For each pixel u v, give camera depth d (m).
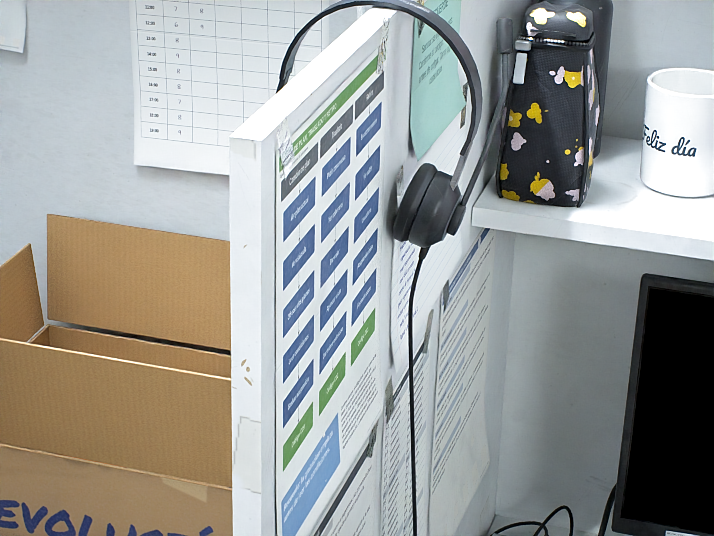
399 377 1.231
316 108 0.924
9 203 1.809
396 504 1.284
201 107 1.688
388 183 1.110
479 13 1.315
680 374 1.506
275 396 0.930
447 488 1.478
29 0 1.698
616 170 1.488
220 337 1.760
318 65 0.954
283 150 0.875
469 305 1.456
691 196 1.428
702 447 1.524
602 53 1.459
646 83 1.539
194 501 1.540
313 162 0.931
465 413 1.515
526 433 1.732
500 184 1.411
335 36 1.613
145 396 1.491
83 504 1.582
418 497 1.363
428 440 1.372
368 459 1.169
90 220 1.763
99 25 1.685
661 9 1.506
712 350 1.488
